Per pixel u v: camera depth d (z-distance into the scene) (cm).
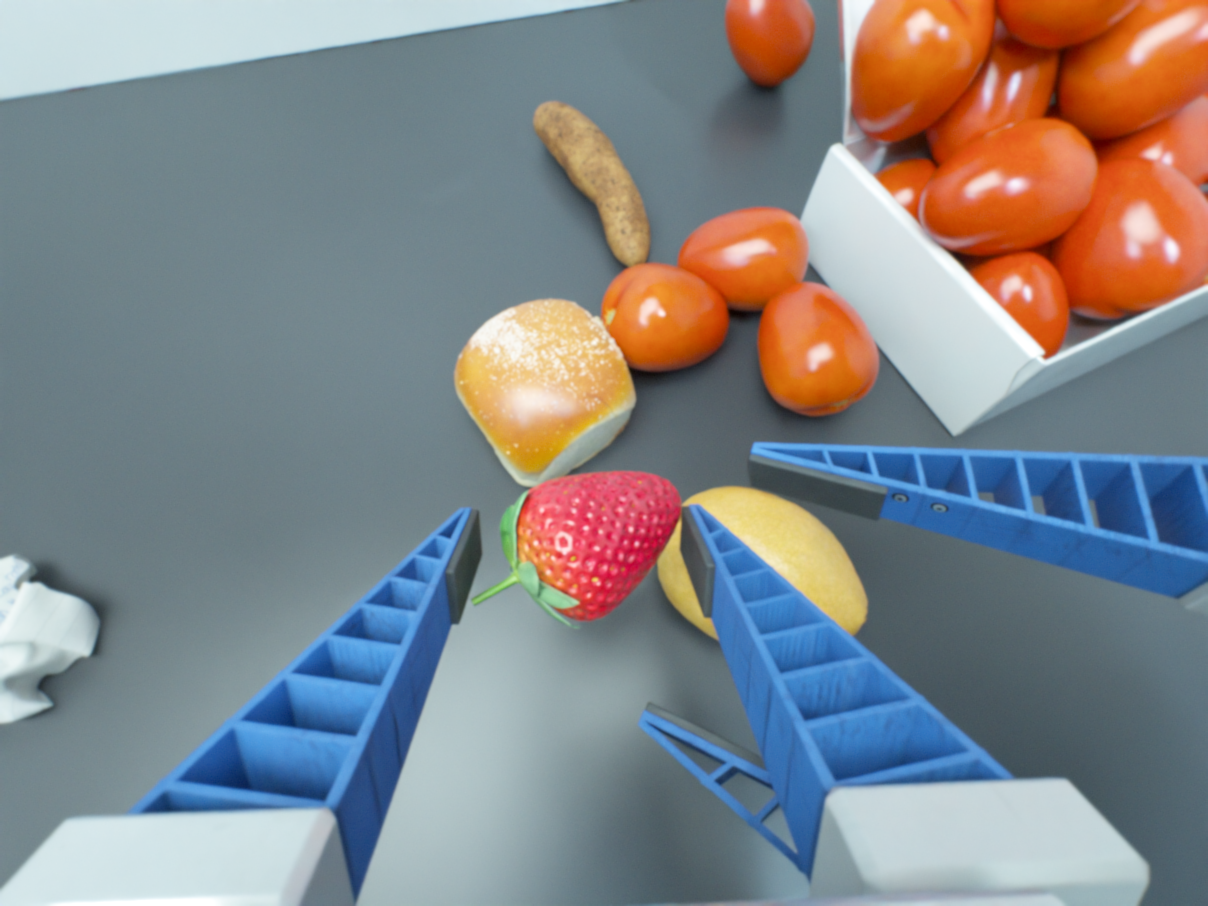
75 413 29.0
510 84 40.5
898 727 8.1
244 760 7.9
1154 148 24.3
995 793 6.4
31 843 21.0
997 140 22.3
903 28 21.7
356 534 26.1
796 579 19.1
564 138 33.9
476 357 24.7
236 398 29.3
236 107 39.6
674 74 40.9
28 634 22.1
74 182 36.4
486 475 27.4
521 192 35.8
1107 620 24.3
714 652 23.8
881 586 24.9
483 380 24.1
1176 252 22.0
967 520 12.2
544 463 24.6
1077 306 25.1
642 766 22.0
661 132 38.2
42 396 29.4
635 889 20.3
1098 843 5.8
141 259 33.5
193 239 34.2
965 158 22.7
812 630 9.8
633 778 21.8
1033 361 23.0
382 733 8.0
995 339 23.7
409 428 28.5
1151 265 22.4
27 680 22.7
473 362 24.7
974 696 23.0
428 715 22.8
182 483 27.3
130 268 33.2
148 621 24.5
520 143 37.8
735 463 27.6
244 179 36.4
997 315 23.4
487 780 21.8
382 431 28.4
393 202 35.4
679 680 23.3
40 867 5.6
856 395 25.6
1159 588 11.2
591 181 32.7
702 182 36.0
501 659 23.7
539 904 20.2
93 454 28.0
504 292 32.3
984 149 22.3
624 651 23.8
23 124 38.9
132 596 24.9
